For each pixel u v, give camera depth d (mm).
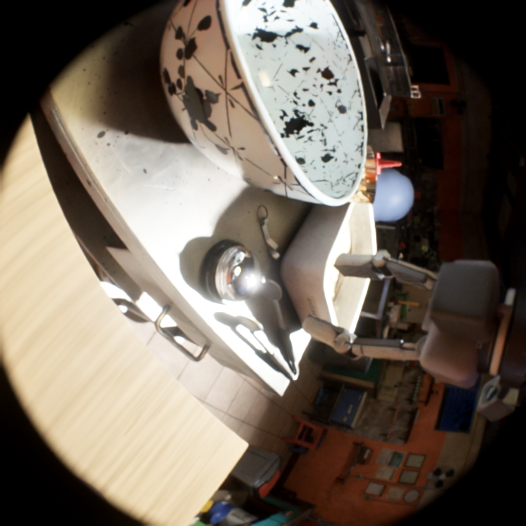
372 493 2298
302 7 201
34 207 122
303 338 569
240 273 292
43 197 128
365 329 4336
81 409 158
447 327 77
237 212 339
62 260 150
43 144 302
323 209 484
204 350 430
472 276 70
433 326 93
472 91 3040
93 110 151
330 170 300
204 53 100
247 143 142
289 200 450
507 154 2781
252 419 2117
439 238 5081
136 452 205
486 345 68
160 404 241
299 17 220
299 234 458
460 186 4874
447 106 3682
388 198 1700
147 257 239
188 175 261
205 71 108
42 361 131
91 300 176
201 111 135
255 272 311
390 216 1801
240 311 367
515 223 2752
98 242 464
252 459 1685
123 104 175
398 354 111
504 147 2864
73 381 156
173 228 255
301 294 431
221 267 290
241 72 100
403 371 3539
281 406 2598
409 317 3053
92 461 153
